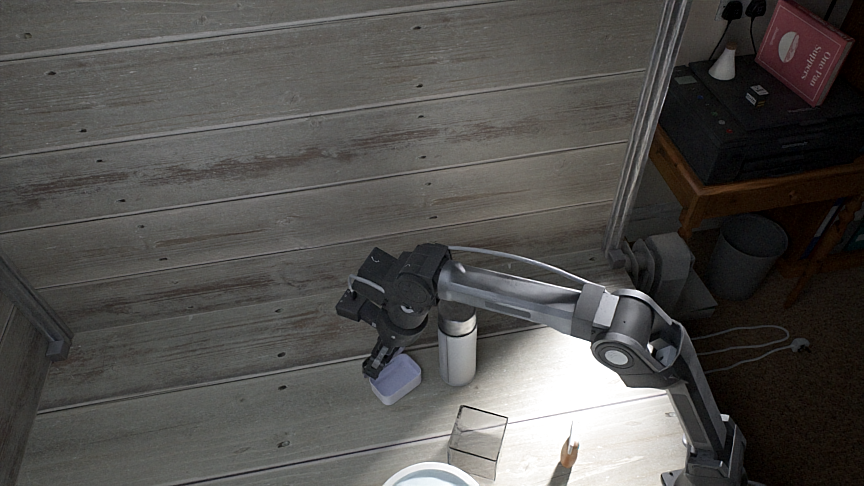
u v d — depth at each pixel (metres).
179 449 1.018
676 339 0.750
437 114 0.957
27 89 0.810
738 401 1.919
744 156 1.514
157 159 0.926
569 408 1.041
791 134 1.482
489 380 1.083
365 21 0.824
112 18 0.762
